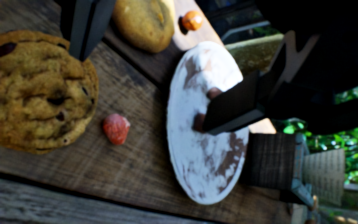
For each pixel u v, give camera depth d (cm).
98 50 17.0
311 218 90.6
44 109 12.2
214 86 29.3
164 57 23.3
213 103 11.9
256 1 5.1
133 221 19.4
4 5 11.8
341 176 30.8
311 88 6.1
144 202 20.6
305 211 88.0
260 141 38.7
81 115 14.2
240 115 9.2
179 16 25.5
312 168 34.3
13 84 11.1
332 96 8.2
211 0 210.4
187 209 26.2
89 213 16.0
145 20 19.2
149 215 21.1
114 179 18.0
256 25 196.8
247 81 9.8
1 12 11.6
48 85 12.4
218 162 31.7
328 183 32.5
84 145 15.9
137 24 18.6
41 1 13.4
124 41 19.0
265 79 8.9
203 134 28.4
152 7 20.0
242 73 45.5
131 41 18.8
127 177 19.1
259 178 36.1
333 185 32.0
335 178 31.5
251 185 36.5
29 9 12.9
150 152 21.4
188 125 25.8
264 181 35.4
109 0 7.5
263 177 35.7
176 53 24.9
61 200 14.4
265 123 52.4
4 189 11.7
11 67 11.0
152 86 21.8
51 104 12.7
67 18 7.7
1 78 10.8
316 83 5.8
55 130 12.8
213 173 30.4
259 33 327.4
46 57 12.6
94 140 16.6
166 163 23.3
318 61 5.2
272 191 51.9
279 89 7.1
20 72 11.3
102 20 8.3
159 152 22.5
